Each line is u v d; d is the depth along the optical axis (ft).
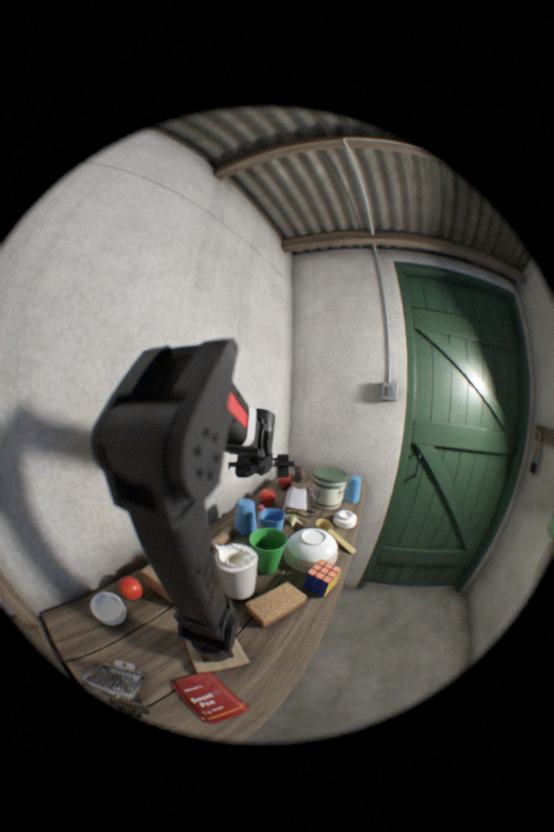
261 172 1.164
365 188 1.115
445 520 2.570
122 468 0.340
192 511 0.440
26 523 0.475
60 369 0.727
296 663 0.558
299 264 3.144
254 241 2.109
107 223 0.589
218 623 0.564
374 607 2.663
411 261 2.102
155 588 0.979
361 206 1.512
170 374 0.525
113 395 0.418
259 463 1.347
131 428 0.337
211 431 0.412
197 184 1.000
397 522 3.111
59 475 0.760
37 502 0.588
